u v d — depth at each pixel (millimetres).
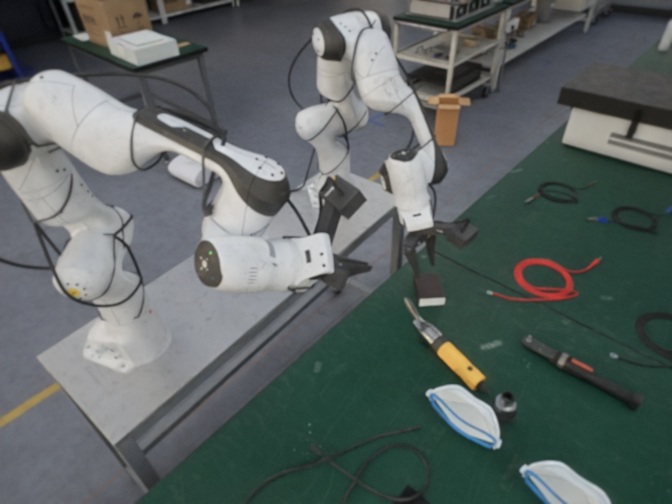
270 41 5994
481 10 3622
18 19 7405
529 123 3819
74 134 657
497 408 907
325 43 1124
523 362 1060
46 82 655
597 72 1848
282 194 664
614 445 903
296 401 1001
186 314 1275
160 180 3306
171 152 3641
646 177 1656
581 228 1440
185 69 5224
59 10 7845
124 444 1014
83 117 652
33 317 2298
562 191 1606
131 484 1645
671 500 824
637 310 1170
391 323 1164
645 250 1348
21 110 677
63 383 1114
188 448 1739
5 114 672
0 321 2285
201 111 4265
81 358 1170
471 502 831
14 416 1873
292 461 899
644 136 1654
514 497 835
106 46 3379
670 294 1210
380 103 1115
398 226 1778
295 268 690
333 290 2369
